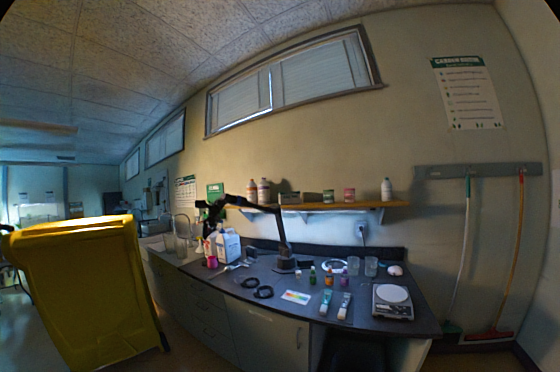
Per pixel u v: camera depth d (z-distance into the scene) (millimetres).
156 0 562
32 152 1605
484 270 597
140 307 848
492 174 563
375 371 605
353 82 999
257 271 970
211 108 1760
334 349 948
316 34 1037
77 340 464
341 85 1051
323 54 1085
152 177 2617
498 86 462
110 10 472
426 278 804
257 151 1389
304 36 1089
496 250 560
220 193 1625
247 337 737
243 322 737
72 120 1437
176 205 2136
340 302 600
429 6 560
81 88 1012
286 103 1279
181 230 2082
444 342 644
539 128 338
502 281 515
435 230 782
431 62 675
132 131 2455
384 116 893
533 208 411
